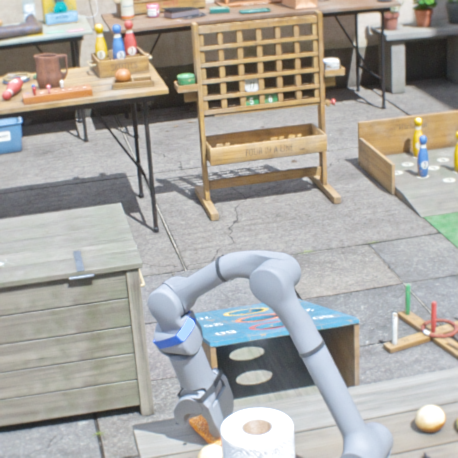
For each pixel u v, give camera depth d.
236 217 5.220
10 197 5.735
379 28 7.328
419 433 1.968
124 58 5.080
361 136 5.794
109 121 7.098
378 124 5.790
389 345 3.821
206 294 4.395
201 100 5.157
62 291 3.285
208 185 5.329
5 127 6.462
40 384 3.386
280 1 6.867
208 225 5.145
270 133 5.457
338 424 1.722
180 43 7.195
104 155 6.355
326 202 5.341
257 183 5.409
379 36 7.257
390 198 5.340
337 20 6.937
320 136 5.267
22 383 3.371
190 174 5.909
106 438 3.391
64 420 3.511
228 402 1.958
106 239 3.493
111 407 3.475
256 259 1.712
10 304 3.261
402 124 5.822
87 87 4.770
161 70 7.235
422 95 7.243
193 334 1.828
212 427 1.931
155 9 6.603
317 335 1.703
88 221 3.665
